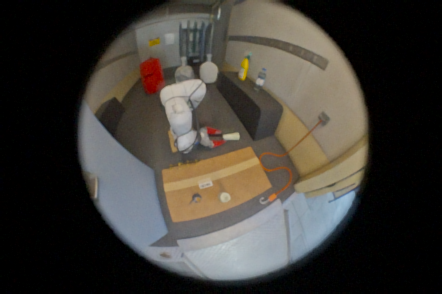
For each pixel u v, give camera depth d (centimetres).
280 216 40.6
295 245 44.7
